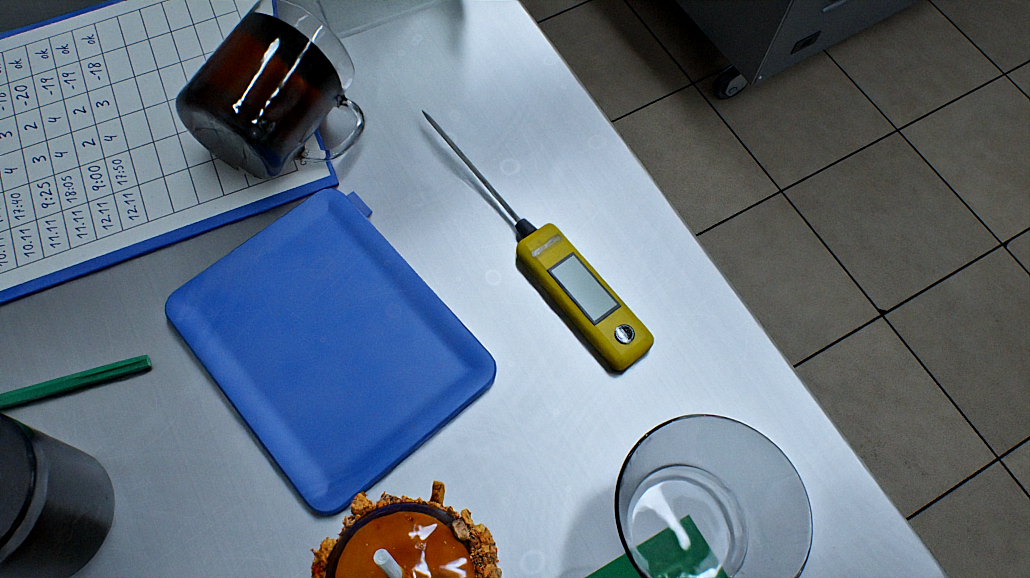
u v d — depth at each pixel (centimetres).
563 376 47.4
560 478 44.9
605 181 53.1
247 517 43.9
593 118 55.2
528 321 48.9
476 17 59.0
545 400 46.8
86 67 56.5
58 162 53.1
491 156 53.9
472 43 58.0
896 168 157.3
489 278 50.1
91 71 56.3
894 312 144.4
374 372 46.6
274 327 47.7
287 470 43.9
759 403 46.7
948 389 138.3
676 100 164.0
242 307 48.2
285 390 46.1
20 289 49.3
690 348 48.2
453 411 45.4
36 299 49.3
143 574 42.6
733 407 46.6
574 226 51.7
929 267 148.2
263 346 47.2
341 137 54.5
